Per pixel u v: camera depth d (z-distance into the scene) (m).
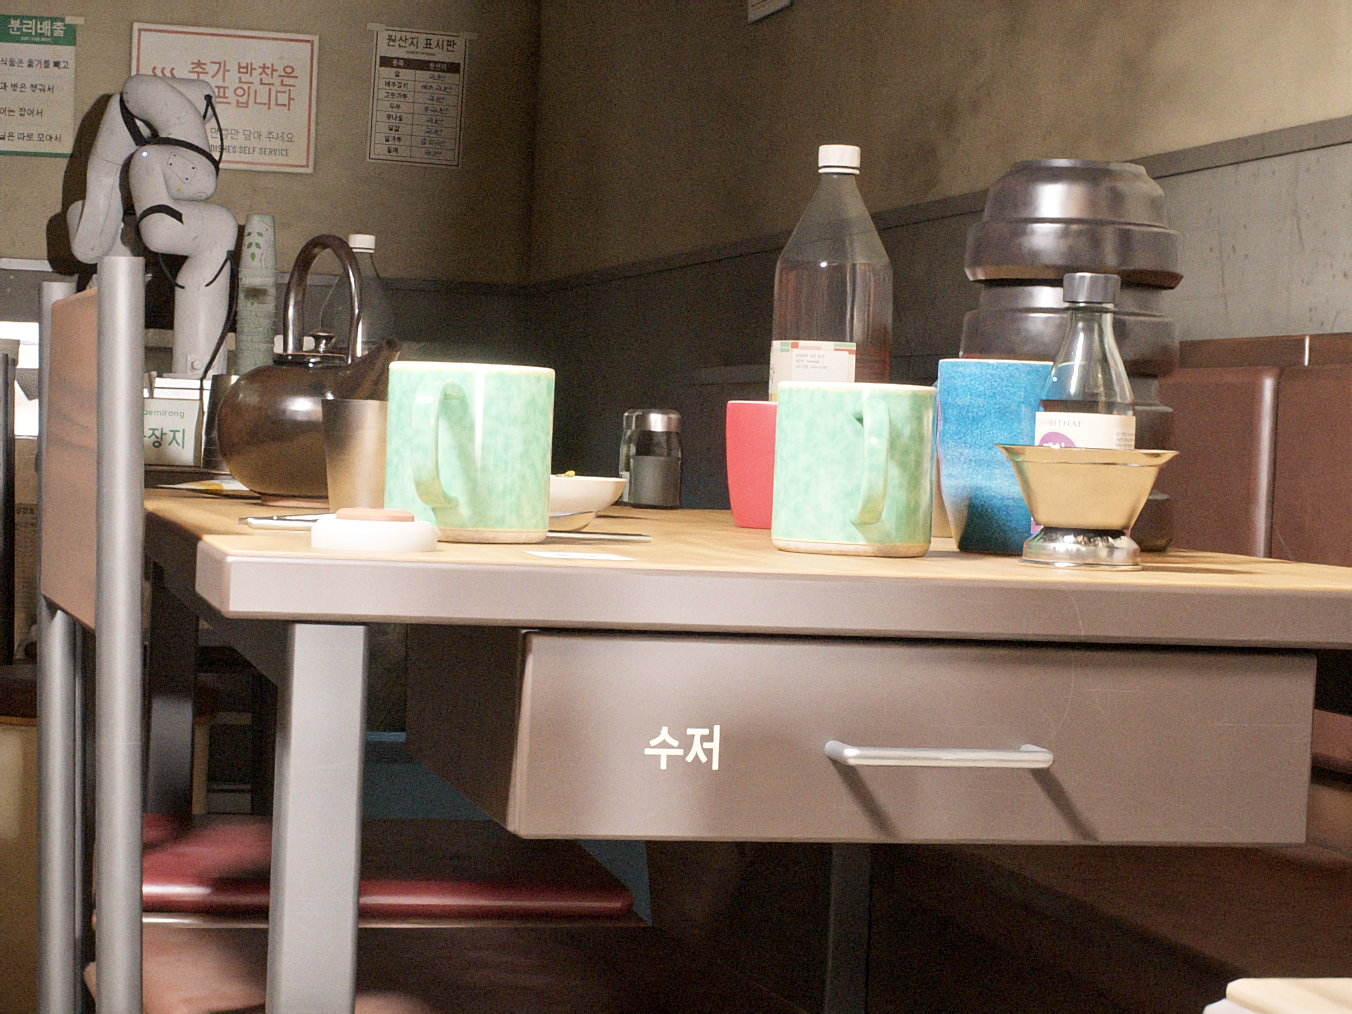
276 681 1.610
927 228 4.045
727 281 5.059
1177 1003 2.076
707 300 5.186
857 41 4.396
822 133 4.555
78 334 1.710
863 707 1.512
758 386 4.506
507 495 1.650
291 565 1.441
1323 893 2.388
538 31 6.773
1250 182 3.050
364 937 1.922
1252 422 2.806
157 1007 1.701
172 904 2.132
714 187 5.179
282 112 6.642
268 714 4.353
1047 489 1.639
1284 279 2.965
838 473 1.697
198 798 3.928
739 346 4.968
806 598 1.497
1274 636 1.553
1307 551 2.684
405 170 6.717
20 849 3.804
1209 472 2.897
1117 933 2.195
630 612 1.478
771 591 1.493
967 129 3.910
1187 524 2.943
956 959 2.611
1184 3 3.236
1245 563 1.861
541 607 1.468
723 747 1.496
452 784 1.671
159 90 5.490
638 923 2.184
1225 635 1.547
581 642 1.479
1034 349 1.976
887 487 1.699
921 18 4.111
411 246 6.725
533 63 6.775
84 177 6.556
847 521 1.696
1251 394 2.810
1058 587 1.526
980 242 2.010
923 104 4.090
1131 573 1.620
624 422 2.692
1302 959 2.064
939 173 4.014
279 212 6.655
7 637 4.288
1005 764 1.493
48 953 1.896
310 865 1.482
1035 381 1.807
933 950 2.671
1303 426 2.701
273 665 1.628
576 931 1.981
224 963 1.808
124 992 1.561
